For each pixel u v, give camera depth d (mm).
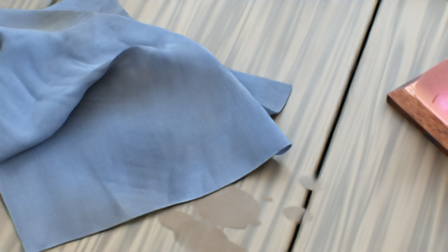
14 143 845
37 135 850
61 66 895
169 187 841
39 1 966
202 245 811
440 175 855
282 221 826
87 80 853
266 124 855
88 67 888
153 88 865
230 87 866
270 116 889
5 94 863
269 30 949
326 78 915
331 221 826
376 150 869
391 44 941
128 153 846
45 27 938
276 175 852
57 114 854
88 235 814
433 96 862
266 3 969
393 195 842
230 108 862
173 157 846
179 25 951
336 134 879
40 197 834
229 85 867
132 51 862
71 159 854
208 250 808
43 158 857
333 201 838
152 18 955
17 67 877
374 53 934
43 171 849
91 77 854
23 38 884
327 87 909
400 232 821
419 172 856
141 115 854
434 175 855
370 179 851
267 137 852
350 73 922
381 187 847
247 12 962
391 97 894
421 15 963
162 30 896
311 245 813
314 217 828
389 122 887
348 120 888
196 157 848
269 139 851
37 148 863
